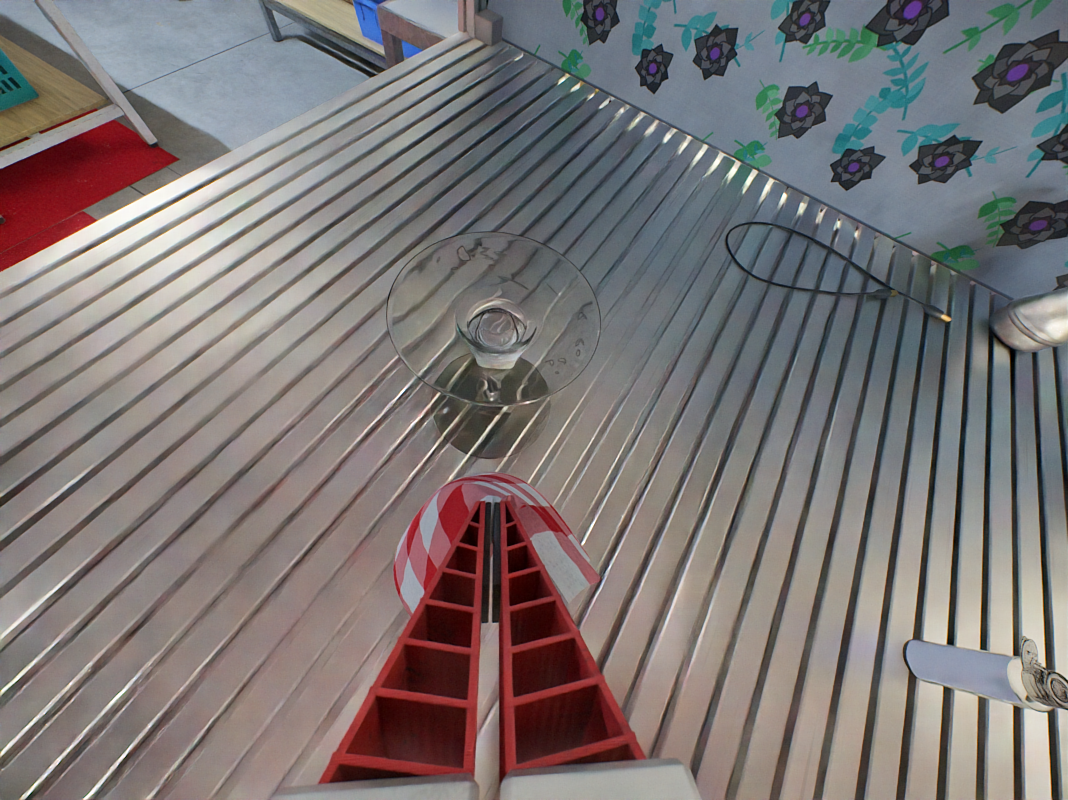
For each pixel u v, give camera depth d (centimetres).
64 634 28.0
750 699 32.2
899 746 32.3
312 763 26.8
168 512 32.1
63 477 32.1
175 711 27.9
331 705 28.3
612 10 60.4
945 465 45.2
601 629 32.9
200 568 30.9
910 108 51.1
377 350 41.2
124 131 170.6
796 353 49.7
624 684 31.4
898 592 37.9
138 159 164.9
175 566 30.6
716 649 33.5
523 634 8.7
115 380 36.7
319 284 43.8
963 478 44.9
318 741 28.3
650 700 31.2
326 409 37.7
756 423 44.0
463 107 62.0
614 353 46.9
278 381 38.2
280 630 29.8
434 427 38.5
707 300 52.9
